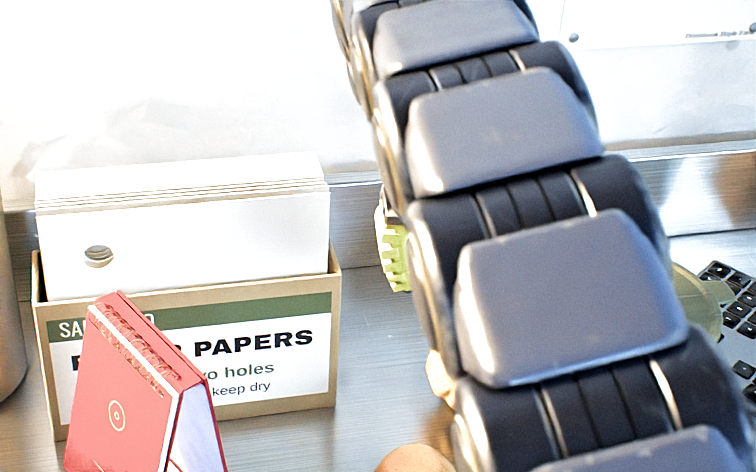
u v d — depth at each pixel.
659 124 1.046
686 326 0.282
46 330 0.768
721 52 1.016
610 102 1.019
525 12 0.385
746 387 0.899
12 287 0.832
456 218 0.303
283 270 0.793
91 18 0.862
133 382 0.690
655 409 0.268
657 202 1.049
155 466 0.684
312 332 0.824
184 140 0.941
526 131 0.321
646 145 1.057
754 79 1.042
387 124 0.339
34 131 0.905
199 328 0.797
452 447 0.846
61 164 0.927
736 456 0.266
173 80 0.907
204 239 0.763
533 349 0.278
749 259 1.057
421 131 0.328
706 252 1.062
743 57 1.025
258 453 0.830
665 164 1.025
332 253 0.819
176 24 0.881
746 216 1.086
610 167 0.309
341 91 0.949
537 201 0.303
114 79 0.895
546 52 0.347
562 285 0.287
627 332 0.278
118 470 0.718
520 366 0.276
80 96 0.897
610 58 0.992
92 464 0.742
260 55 0.912
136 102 0.911
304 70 0.929
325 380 0.854
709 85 1.034
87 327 0.722
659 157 1.020
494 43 0.357
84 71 0.885
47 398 0.803
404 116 0.337
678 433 0.264
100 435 0.729
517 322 0.283
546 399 0.273
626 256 0.289
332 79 0.940
